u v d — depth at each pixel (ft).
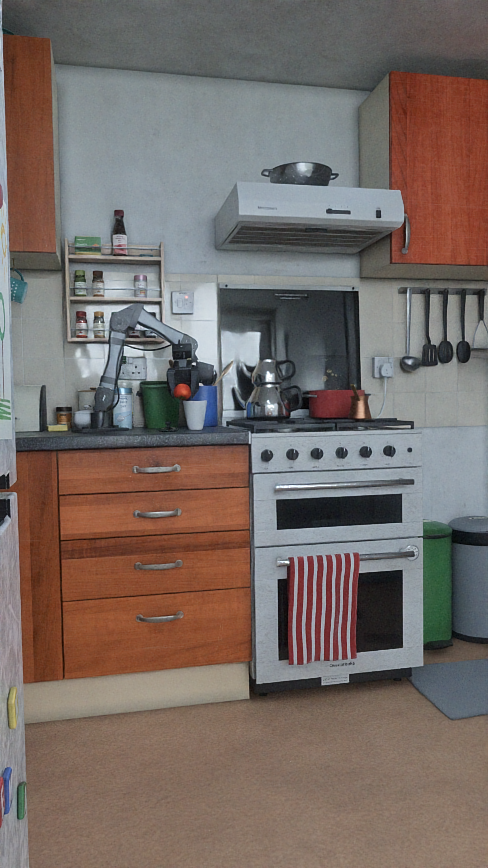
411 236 8.243
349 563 6.991
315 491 7.115
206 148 8.708
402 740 6.410
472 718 6.825
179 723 6.819
